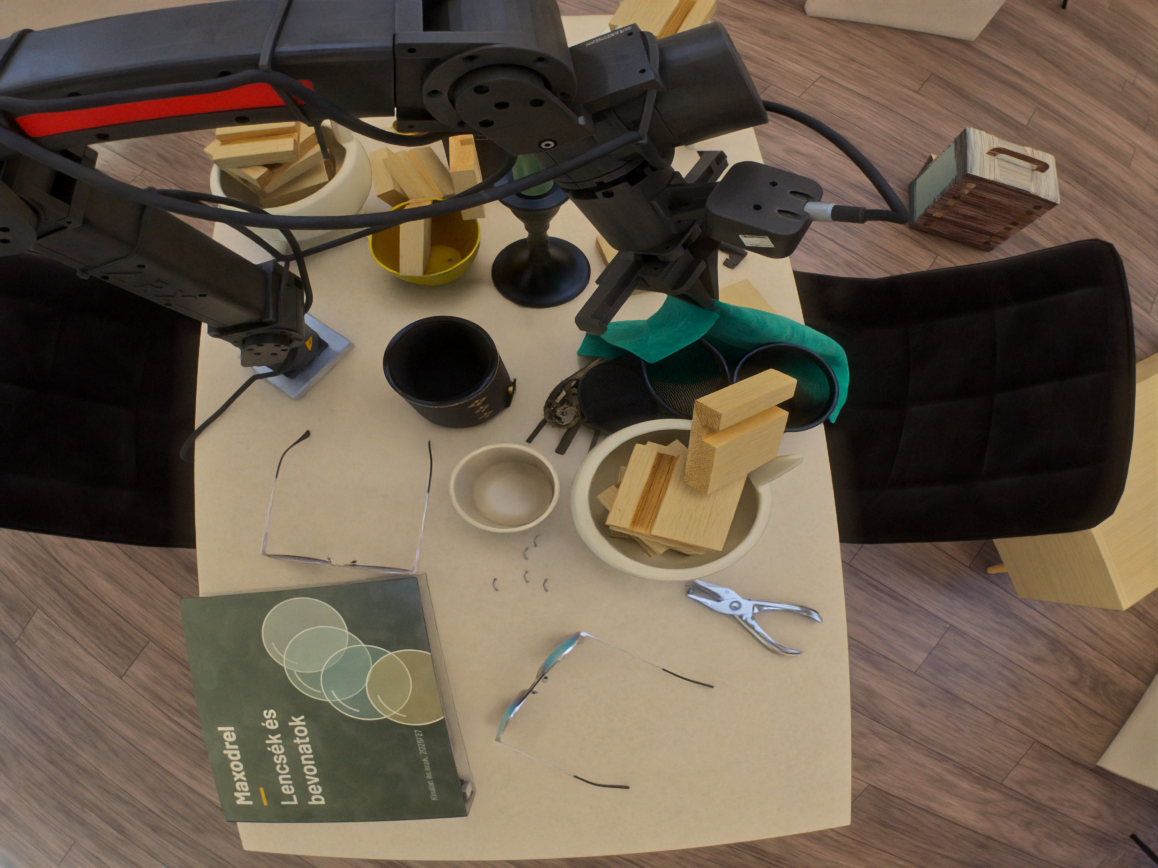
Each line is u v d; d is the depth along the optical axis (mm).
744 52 1568
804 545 583
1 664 1242
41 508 648
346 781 487
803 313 933
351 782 486
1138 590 868
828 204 274
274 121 228
